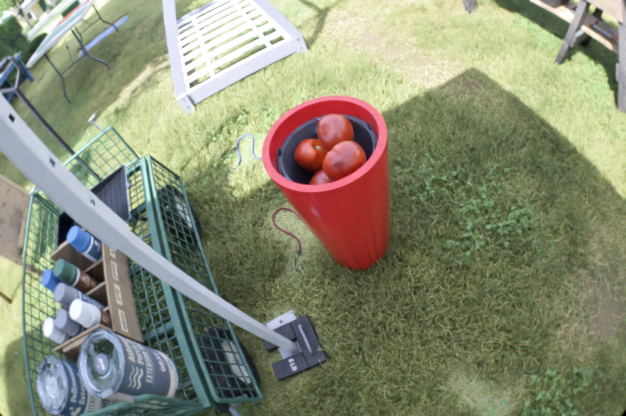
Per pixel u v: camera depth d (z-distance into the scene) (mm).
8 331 1344
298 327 1052
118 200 1074
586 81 1284
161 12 3533
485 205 1096
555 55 1444
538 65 1413
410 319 972
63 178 331
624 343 652
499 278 976
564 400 654
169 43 1619
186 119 1907
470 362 848
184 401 599
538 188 1100
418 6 1948
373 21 2032
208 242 1322
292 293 1142
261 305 1143
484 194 1144
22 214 1567
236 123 1746
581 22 1106
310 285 1135
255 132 1673
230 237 1325
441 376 847
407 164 1305
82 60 3741
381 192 821
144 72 2611
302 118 891
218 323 1129
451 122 1379
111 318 725
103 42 3810
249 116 1743
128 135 2021
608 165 1010
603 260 840
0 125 240
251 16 2352
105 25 4421
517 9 1766
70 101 2907
